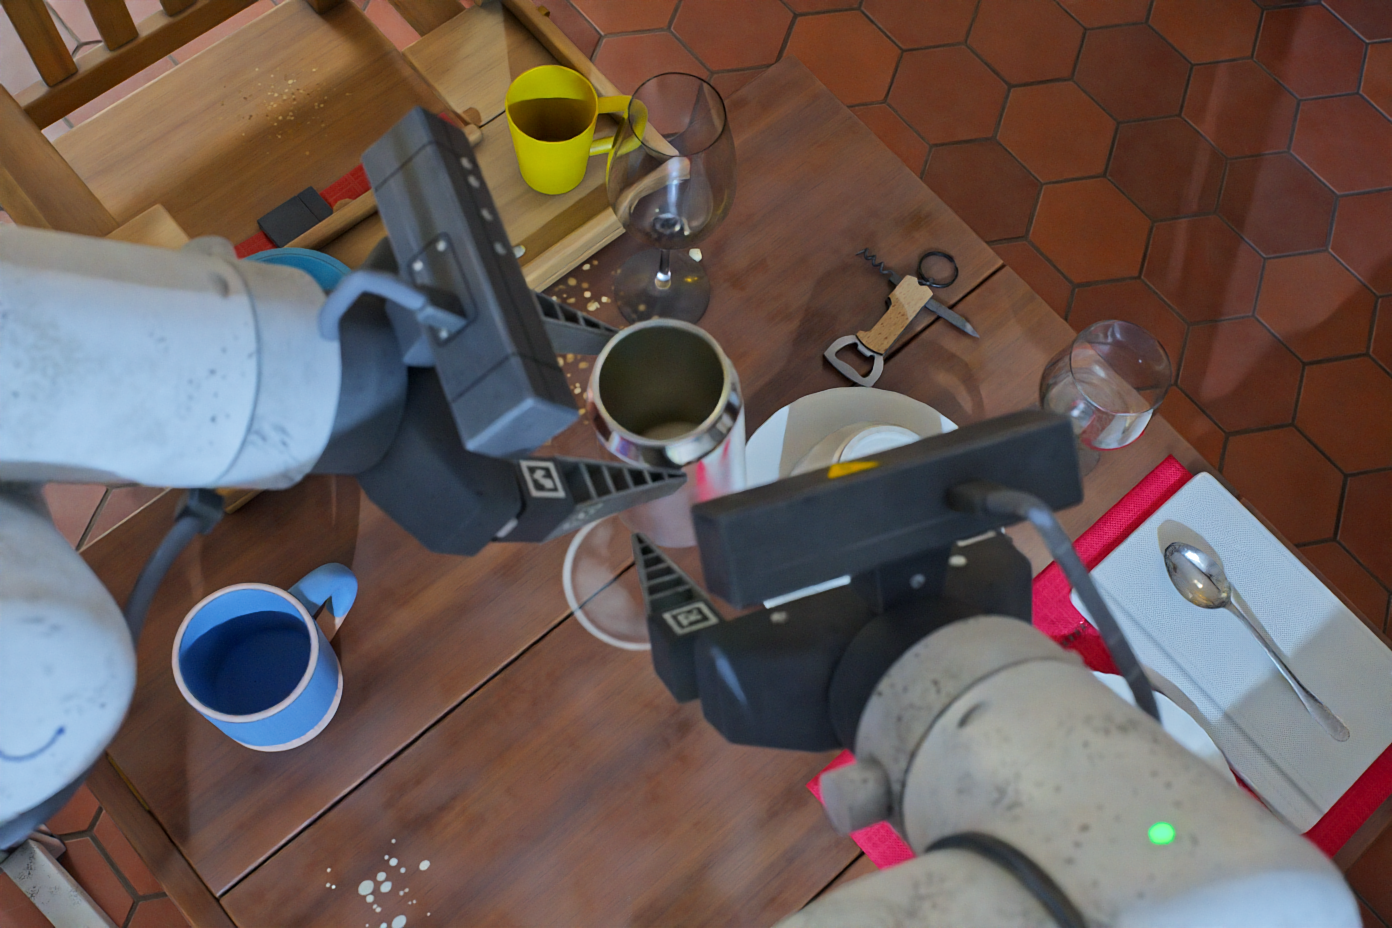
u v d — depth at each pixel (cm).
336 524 95.9
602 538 97.1
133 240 100.1
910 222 108.0
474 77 107.2
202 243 48.8
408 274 47.5
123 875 157.6
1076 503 46.1
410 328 47.9
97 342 40.5
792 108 110.6
